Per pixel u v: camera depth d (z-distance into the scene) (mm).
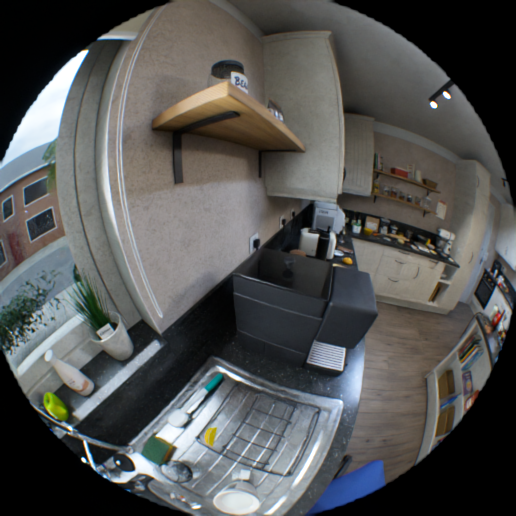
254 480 112
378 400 720
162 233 340
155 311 353
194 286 478
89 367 215
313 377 424
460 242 916
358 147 1393
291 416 300
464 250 819
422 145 1028
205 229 473
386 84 458
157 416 267
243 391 398
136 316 406
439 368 517
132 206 256
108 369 238
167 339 380
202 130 304
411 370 822
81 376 150
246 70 374
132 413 231
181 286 427
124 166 212
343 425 241
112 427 143
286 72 434
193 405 337
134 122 187
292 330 389
